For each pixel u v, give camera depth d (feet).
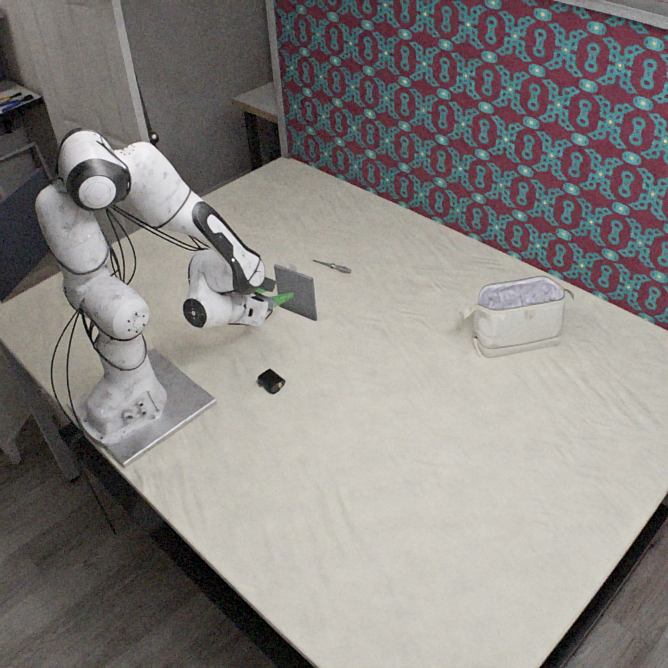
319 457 5.251
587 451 5.142
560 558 4.484
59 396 5.861
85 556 7.692
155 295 6.857
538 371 5.806
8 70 11.784
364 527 4.768
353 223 7.641
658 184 5.440
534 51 5.635
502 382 5.735
